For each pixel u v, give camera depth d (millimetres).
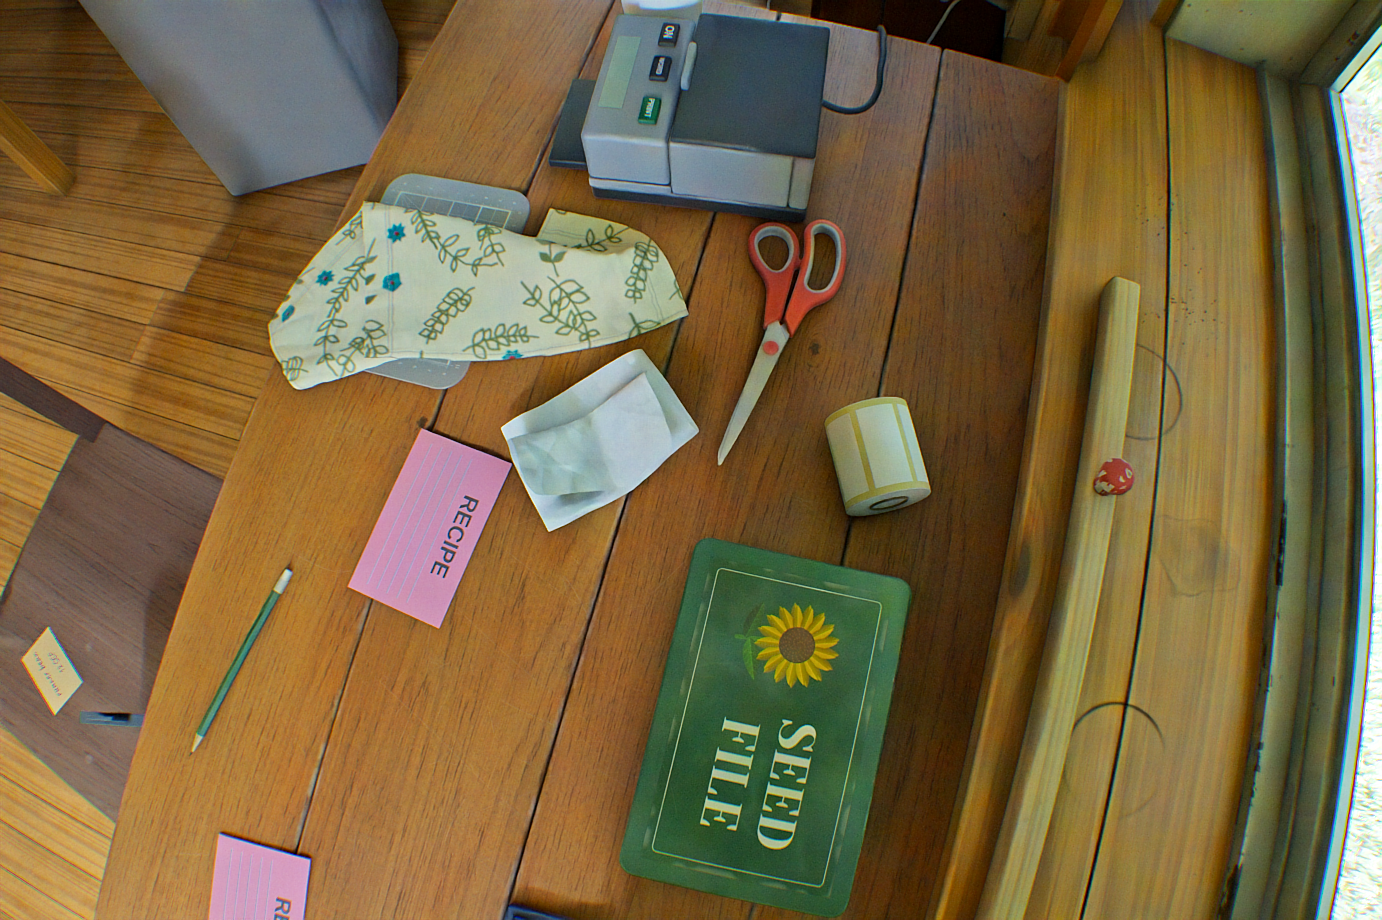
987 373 621
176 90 1245
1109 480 462
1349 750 413
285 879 515
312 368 619
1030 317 635
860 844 456
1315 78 575
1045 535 501
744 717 479
